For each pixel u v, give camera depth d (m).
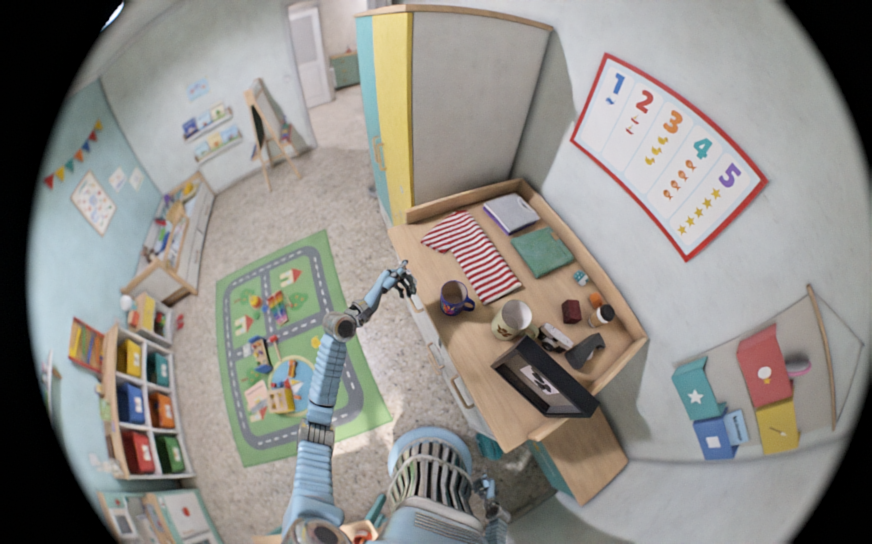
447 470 0.683
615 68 0.447
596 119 0.615
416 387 1.474
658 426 0.737
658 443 0.736
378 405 1.383
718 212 0.375
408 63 0.513
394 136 0.866
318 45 2.526
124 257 0.844
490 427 0.631
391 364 1.532
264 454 1.055
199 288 1.574
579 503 0.798
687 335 0.572
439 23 0.430
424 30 0.437
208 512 0.583
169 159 1.340
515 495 1.137
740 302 0.365
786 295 0.208
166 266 1.110
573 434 1.004
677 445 0.622
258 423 1.160
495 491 0.690
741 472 0.233
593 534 0.550
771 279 0.255
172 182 1.564
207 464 0.841
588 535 0.562
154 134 0.954
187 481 0.655
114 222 0.673
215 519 0.576
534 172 1.022
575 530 0.646
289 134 2.015
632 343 0.781
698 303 0.514
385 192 1.501
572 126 0.725
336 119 3.193
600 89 0.537
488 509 0.577
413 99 0.625
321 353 0.495
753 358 0.288
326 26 2.773
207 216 1.963
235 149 1.987
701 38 0.167
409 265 0.876
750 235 0.300
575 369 0.731
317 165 2.521
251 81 1.482
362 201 2.239
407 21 0.397
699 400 0.477
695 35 0.175
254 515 0.758
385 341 1.606
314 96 3.351
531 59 0.629
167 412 0.824
